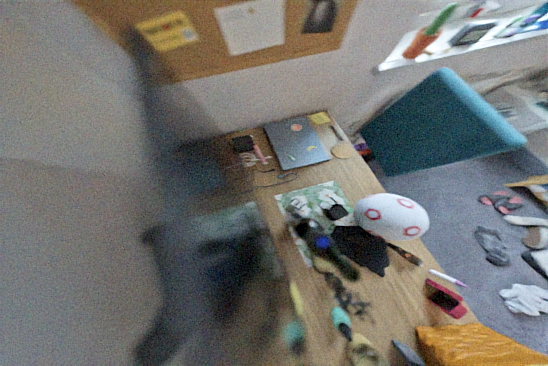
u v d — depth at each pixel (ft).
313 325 1.423
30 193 0.545
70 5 0.774
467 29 1.653
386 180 4.333
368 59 1.649
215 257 0.278
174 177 0.266
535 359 1.014
